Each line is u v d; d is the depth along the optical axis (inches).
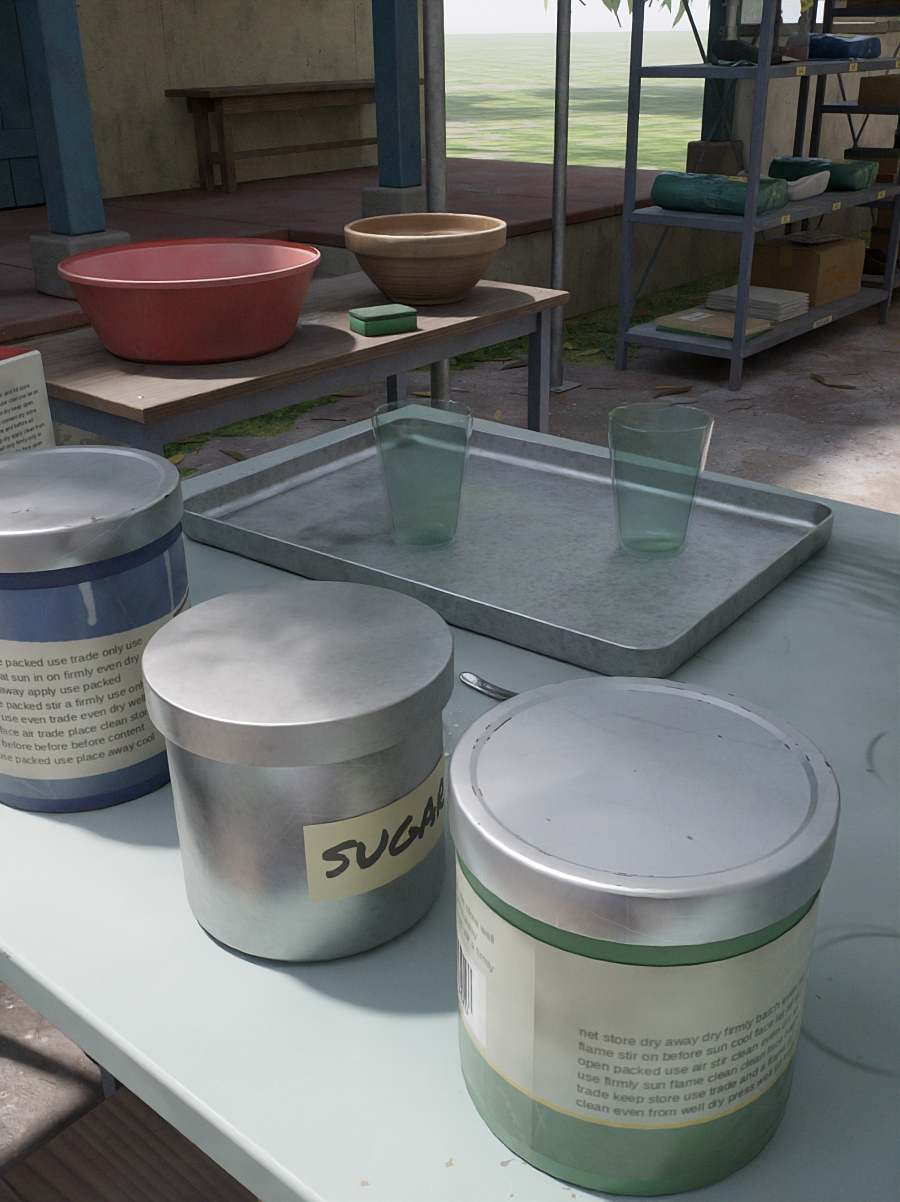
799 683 23.47
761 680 23.60
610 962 11.75
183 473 125.08
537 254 178.83
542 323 86.03
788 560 27.48
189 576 28.57
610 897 11.32
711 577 27.80
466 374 160.10
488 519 31.33
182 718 15.00
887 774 20.56
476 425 39.29
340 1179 13.43
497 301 82.74
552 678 23.79
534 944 12.11
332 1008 15.79
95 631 18.65
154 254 76.23
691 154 220.53
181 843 16.89
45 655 18.54
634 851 11.87
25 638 18.40
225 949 16.84
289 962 16.59
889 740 21.54
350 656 16.11
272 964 16.56
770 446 130.50
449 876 18.24
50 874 18.42
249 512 32.04
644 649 23.06
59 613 18.30
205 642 16.54
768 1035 12.65
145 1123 37.58
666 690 14.72
